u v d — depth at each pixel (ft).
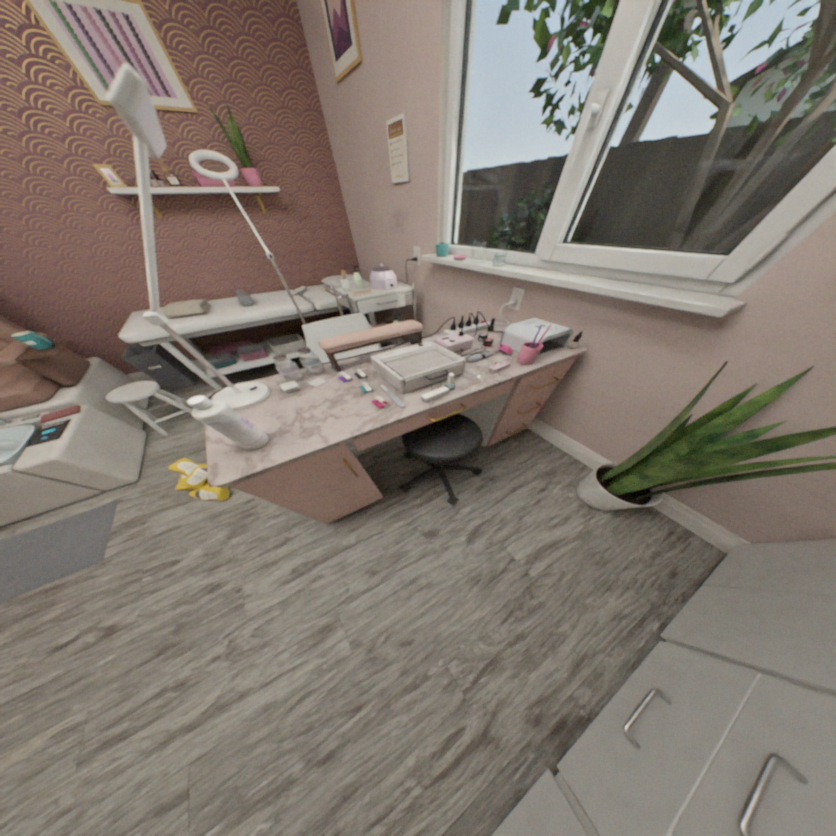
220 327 5.205
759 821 1.131
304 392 2.565
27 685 2.512
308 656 2.614
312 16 3.824
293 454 1.915
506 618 2.804
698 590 2.699
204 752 2.167
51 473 3.545
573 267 2.944
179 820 1.926
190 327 4.936
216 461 1.884
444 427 3.092
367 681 2.463
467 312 4.716
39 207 4.198
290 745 2.181
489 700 2.345
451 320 5.252
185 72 3.914
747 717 1.489
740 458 1.964
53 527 3.785
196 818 1.931
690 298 2.114
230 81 4.153
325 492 2.701
